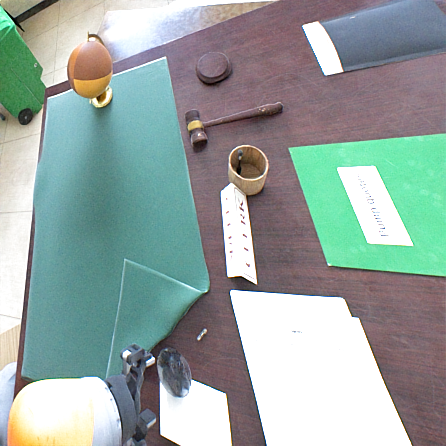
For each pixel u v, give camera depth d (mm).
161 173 855
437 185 528
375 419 451
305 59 760
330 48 737
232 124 797
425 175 542
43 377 793
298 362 523
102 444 380
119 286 782
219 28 963
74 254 906
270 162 703
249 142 751
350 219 575
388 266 520
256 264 632
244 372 569
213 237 703
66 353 786
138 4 2318
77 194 1003
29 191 2102
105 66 944
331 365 500
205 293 663
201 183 776
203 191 764
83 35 2579
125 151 965
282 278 597
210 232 712
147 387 649
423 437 428
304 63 757
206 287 657
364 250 546
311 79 731
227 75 864
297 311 554
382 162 585
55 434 345
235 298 620
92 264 856
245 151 687
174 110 924
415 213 529
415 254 508
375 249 538
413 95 604
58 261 929
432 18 637
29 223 1964
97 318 779
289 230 625
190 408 586
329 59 727
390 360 475
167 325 670
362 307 518
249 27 899
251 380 558
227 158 765
